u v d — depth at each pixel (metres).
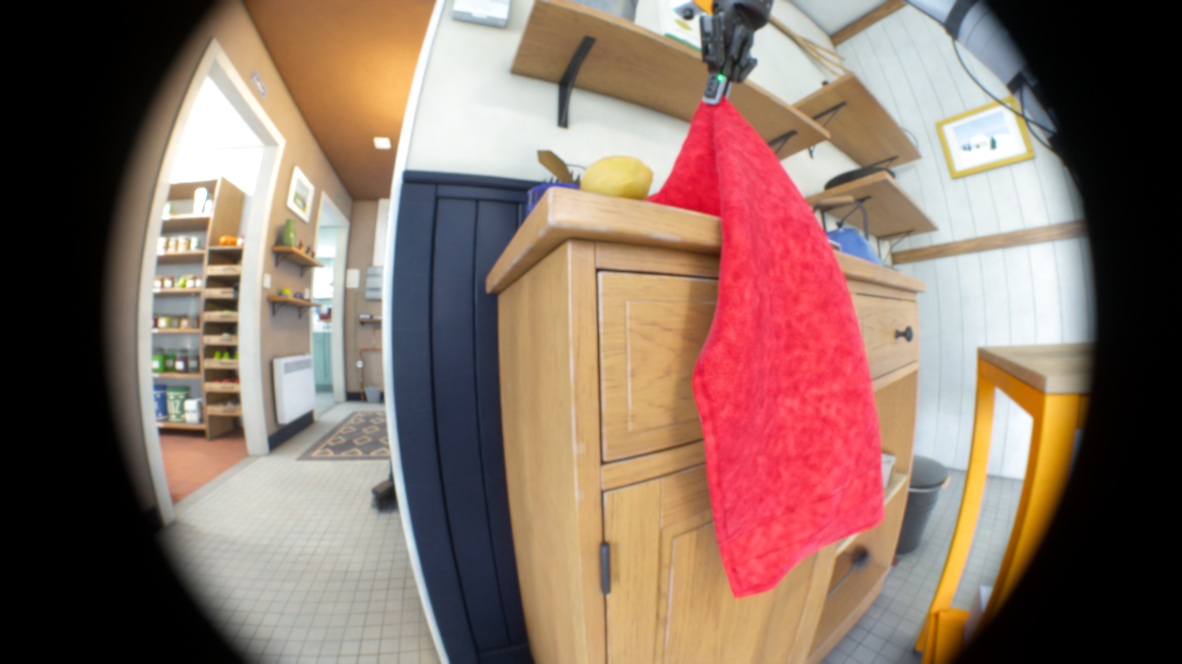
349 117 1.874
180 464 0.955
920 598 0.469
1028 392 0.173
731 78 0.335
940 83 0.974
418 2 1.108
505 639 0.475
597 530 0.216
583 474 0.215
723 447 0.226
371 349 3.301
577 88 0.640
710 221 0.251
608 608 0.215
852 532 0.232
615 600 0.218
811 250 0.268
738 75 0.344
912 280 0.515
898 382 0.611
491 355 0.520
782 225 0.270
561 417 0.235
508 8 0.547
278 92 1.305
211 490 0.862
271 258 1.608
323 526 0.899
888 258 1.366
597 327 0.231
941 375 1.141
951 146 1.002
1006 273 0.855
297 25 0.985
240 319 1.368
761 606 0.302
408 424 0.451
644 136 0.706
